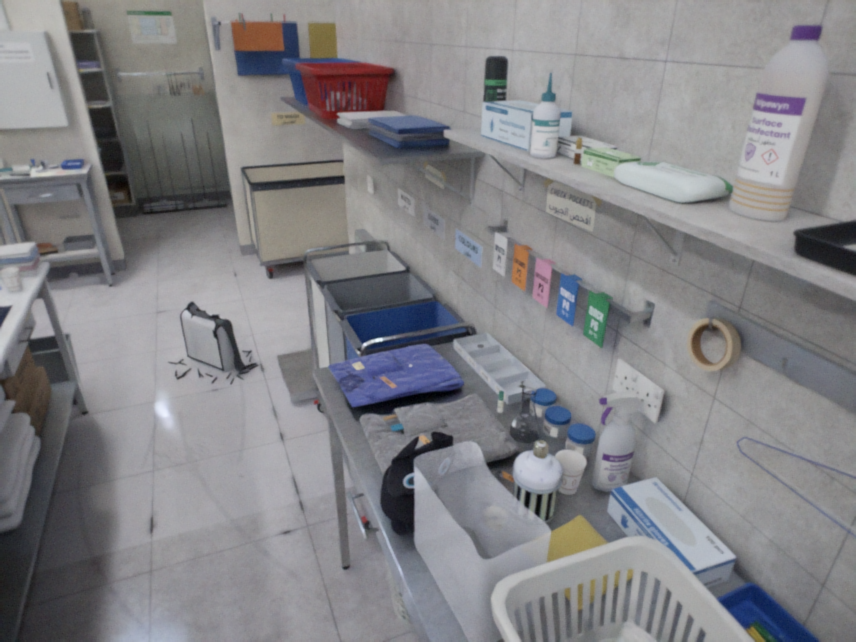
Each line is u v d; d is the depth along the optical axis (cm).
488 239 194.2
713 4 100.4
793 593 105.4
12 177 399.6
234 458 276.3
